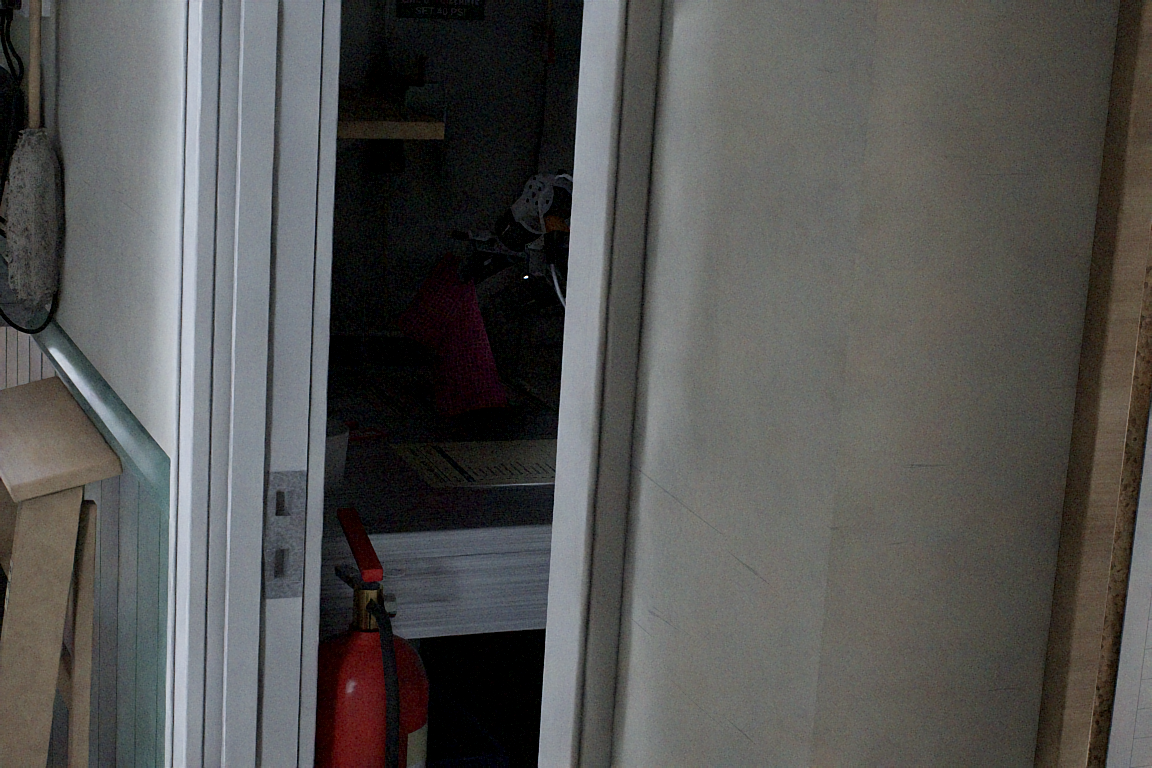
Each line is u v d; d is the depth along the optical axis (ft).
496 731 14.284
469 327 10.079
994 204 3.440
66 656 9.086
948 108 3.369
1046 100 3.433
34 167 9.664
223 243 7.201
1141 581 3.651
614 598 4.211
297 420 7.440
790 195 3.553
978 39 3.361
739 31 3.701
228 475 7.383
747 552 3.733
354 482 9.006
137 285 8.413
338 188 15.640
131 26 8.376
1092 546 3.577
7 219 9.759
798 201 3.529
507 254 10.007
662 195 4.004
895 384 3.446
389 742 7.861
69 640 10.104
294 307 7.344
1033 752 3.721
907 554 3.529
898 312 3.418
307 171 7.255
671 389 3.994
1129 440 3.582
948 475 3.524
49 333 10.091
